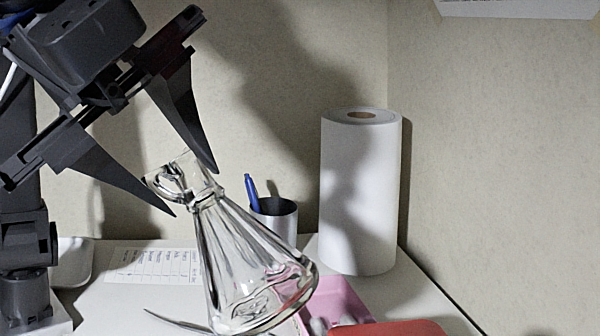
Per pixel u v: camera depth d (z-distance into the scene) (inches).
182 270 26.33
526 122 18.10
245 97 31.76
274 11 31.73
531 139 17.77
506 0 19.36
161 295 23.89
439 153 24.85
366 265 24.54
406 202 28.41
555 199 16.33
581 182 15.18
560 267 15.92
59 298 23.59
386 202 24.62
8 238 19.59
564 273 15.72
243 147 31.77
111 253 28.43
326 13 31.71
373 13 31.68
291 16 31.72
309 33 31.72
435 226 24.85
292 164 31.75
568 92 15.91
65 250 28.62
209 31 31.76
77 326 21.30
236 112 31.76
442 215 24.21
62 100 11.50
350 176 24.91
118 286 24.79
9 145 20.35
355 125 24.80
